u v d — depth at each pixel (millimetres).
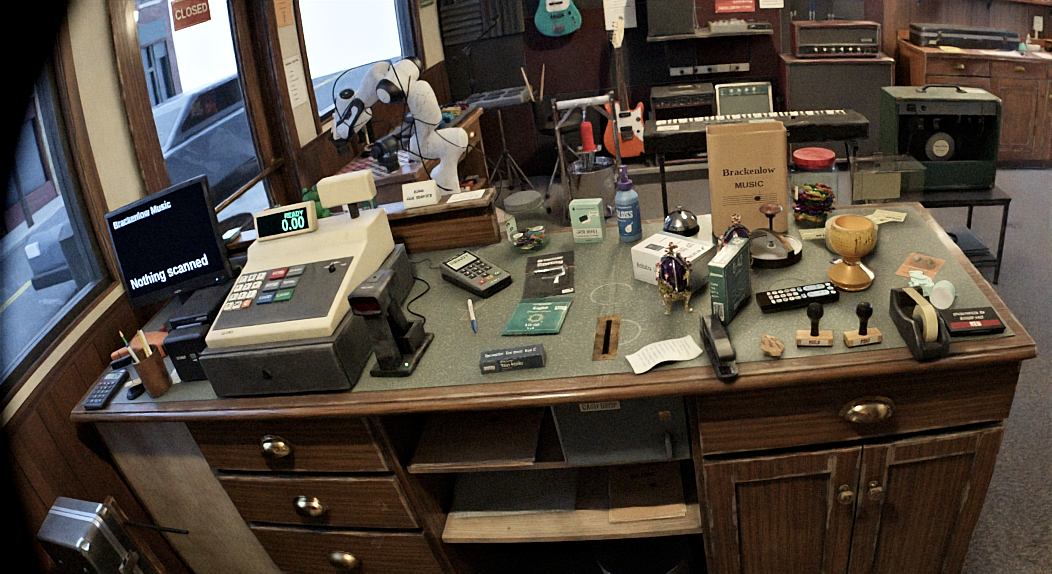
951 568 1445
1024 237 3520
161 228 1190
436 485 1323
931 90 2776
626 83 4469
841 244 1192
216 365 970
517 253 1466
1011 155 4403
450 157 2335
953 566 1442
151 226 1175
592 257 1422
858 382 1107
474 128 3427
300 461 1108
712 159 1373
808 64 4052
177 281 1260
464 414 1301
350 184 1150
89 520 786
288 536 1230
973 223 3692
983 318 1119
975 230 3609
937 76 4065
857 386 1112
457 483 1428
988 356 1062
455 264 1342
